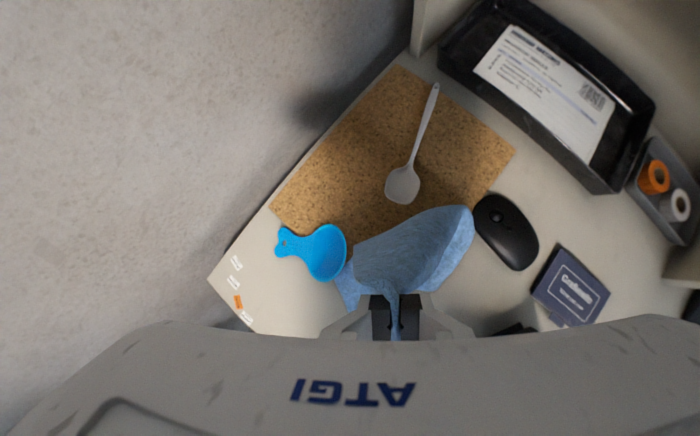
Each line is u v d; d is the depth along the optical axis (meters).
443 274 0.290
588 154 0.281
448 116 0.315
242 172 0.321
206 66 0.176
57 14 0.074
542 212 0.289
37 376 0.183
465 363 0.055
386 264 0.139
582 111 0.285
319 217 0.327
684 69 0.176
